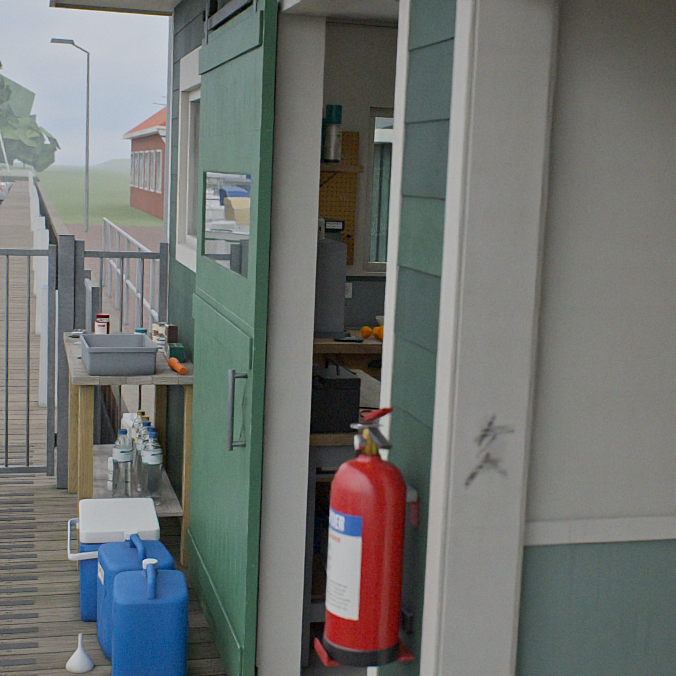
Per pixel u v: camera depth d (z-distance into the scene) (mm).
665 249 2196
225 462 4065
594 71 2107
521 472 2119
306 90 3567
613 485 2241
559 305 2157
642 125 2147
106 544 4276
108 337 5257
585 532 2232
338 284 3921
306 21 3536
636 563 2278
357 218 6377
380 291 6471
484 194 2022
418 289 2254
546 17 2005
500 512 2119
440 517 2102
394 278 2387
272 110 3489
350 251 6369
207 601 4371
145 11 6212
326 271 3904
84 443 4920
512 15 1988
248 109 3676
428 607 2162
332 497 2222
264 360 3595
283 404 3693
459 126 2020
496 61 1993
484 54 1986
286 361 3675
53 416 6207
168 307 6210
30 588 4760
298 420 3714
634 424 2234
